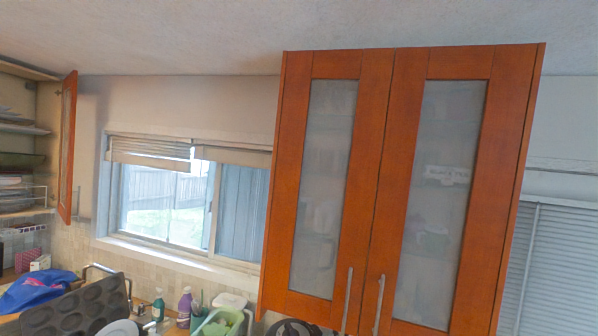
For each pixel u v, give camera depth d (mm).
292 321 1020
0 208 1356
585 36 600
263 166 1148
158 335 1040
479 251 609
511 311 848
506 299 852
